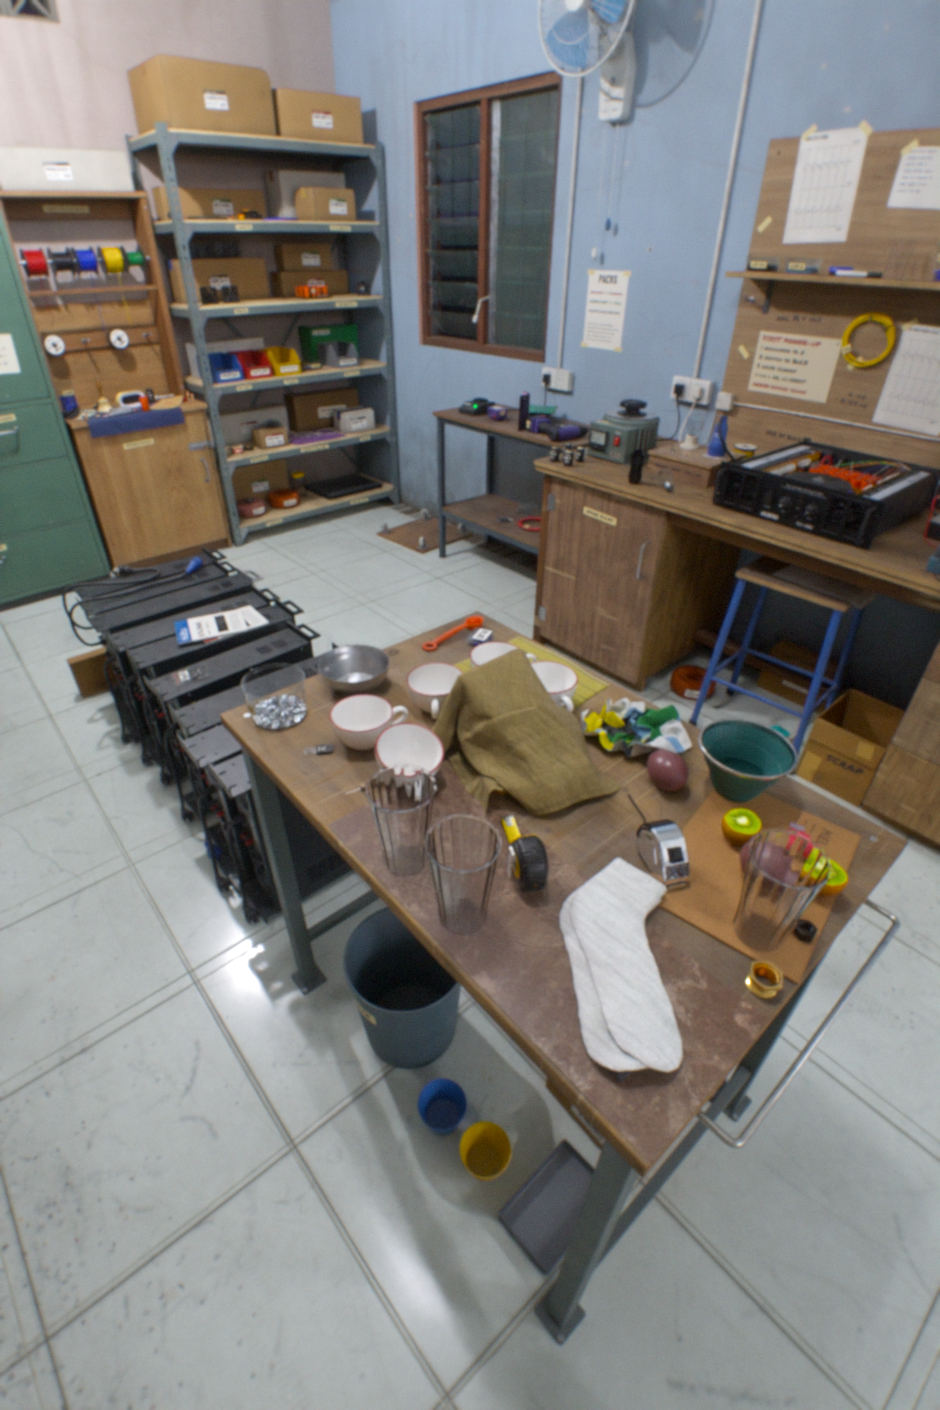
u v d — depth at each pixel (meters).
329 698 1.219
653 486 2.296
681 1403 1.019
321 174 3.605
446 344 3.780
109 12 2.870
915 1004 1.593
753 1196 1.264
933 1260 1.167
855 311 2.171
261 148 3.424
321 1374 1.050
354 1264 1.177
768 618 2.874
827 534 1.882
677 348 2.722
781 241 2.257
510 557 3.887
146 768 2.321
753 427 2.590
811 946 0.782
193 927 1.780
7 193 2.791
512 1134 1.362
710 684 2.643
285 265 3.762
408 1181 1.290
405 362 4.081
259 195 3.513
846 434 2.342
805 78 2.028
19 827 2.079
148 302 3.500
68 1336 1.079
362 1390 1.034
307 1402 1.020
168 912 1.820
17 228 3.024
